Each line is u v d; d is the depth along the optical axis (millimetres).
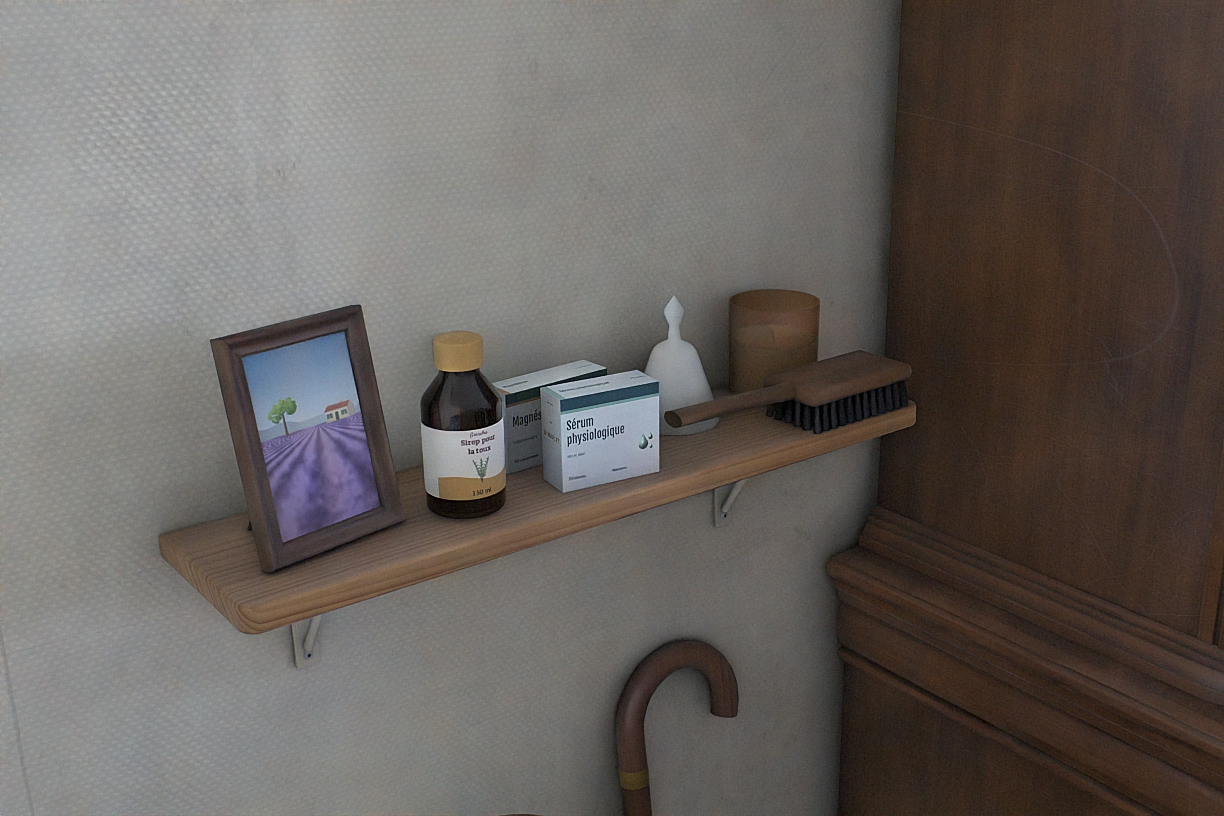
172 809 937
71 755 883
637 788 1155
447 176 941
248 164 855
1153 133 980
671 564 1163
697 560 1180
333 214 898
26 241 788
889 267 1207
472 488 881
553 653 1108
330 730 998
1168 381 1012
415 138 919
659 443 1015
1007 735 1157
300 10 850
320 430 844
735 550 1206
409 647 1021
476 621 1053
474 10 922
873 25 1146
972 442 1173
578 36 976
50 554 842
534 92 966
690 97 1050
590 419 924
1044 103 1047
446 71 921
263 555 817
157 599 892
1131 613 1076
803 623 1286
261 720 961
